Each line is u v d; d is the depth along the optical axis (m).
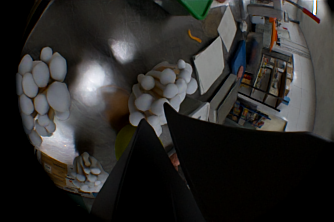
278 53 2.504
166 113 0.050
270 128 2.799
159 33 0.156
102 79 0.116
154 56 0.165
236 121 3.994
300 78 1.444
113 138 0.150
